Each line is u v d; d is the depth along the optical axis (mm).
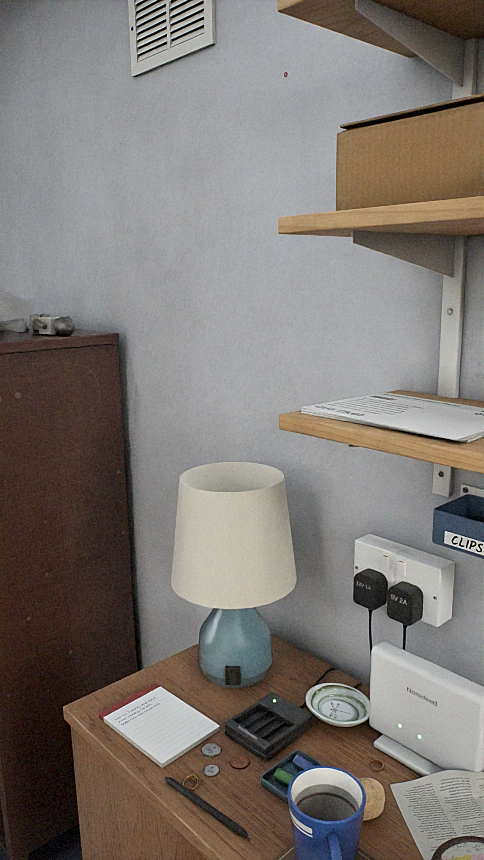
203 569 966
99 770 958
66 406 1365
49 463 1360
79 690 1499
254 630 1042
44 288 1676
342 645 1100
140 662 1627
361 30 736
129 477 1519
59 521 1397
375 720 920
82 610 1470
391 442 663
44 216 1615
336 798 731
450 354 853
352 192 735
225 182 1124
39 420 1330
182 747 901
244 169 1086
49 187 1573
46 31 1470
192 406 1297
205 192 1166
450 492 891
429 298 874
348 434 703
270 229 1065
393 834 763
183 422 1328
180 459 1357
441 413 735
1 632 1348
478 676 914
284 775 833
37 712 1435
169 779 843
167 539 1443
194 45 1115
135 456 1485
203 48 1108
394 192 695
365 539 992
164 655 1535
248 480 1103
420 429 662
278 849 745
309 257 1015
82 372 1377
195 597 978
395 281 908
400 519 969
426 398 861
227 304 1172
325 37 926
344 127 732
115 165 1356
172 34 1159
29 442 1323
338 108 930
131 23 1231
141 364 1406
